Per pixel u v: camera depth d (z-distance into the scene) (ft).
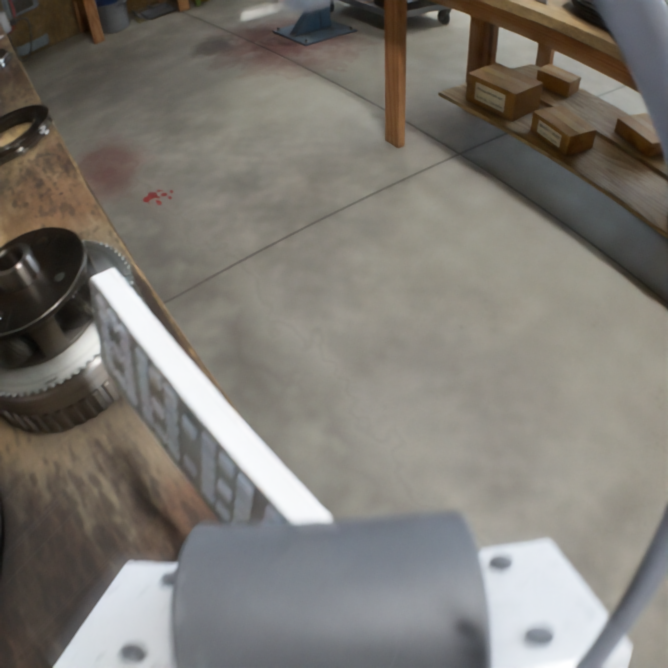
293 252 6.155
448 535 0.337
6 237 1.970
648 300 5.554
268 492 0.635
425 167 7.083
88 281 1.344
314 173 7.076
